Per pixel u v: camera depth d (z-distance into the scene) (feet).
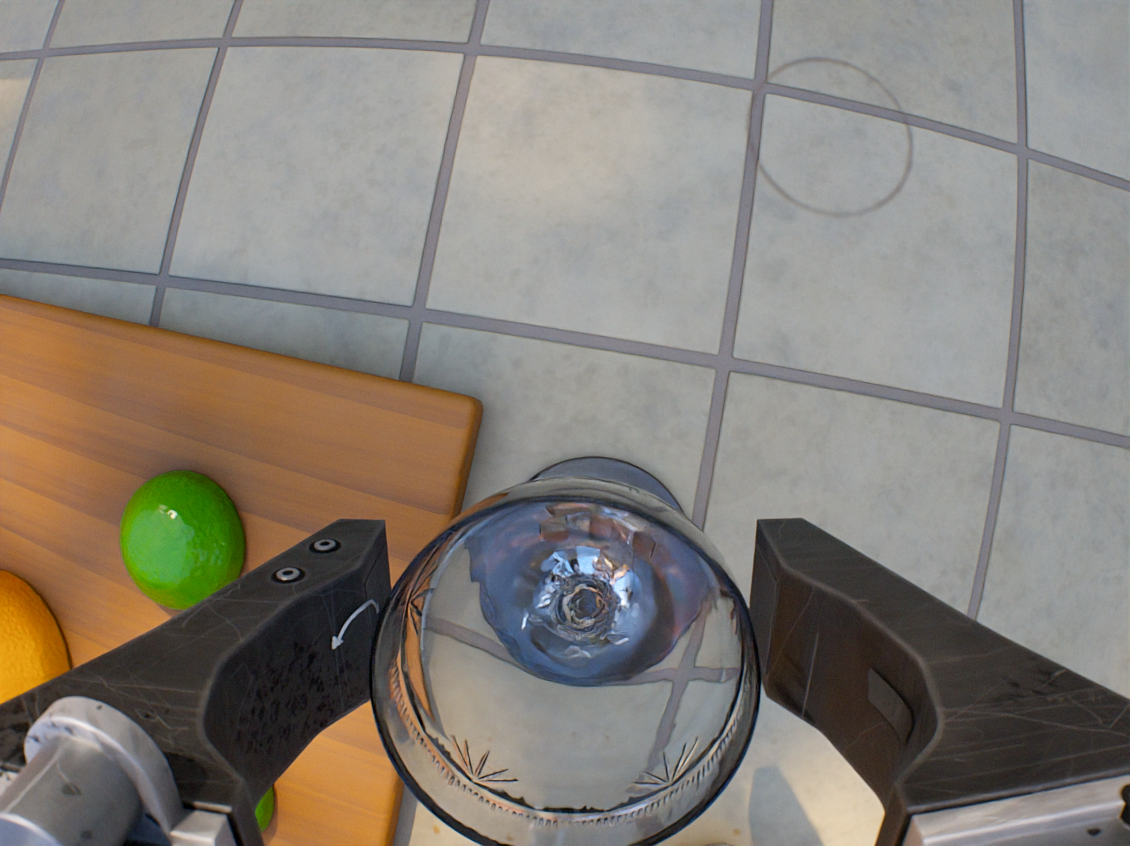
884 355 0.858
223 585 0.833
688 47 0.887
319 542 0.438
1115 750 0.232
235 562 0.838
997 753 0.244
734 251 0.880
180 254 0.939
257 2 0.941
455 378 0.903
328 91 0.926
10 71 0.983
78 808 0.186
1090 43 0.834
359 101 0.921
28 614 0.844
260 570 0.405
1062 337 0.836
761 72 0.881
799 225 0.870
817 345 0.865
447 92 0.911
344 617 0.408
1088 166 0.835
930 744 0.256
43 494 0.889
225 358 0.867
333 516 0.851
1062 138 0.838
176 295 0.939
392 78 0.918
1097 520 0.826
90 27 0.969
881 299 0.859
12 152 0.979
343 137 0.922
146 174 0.948
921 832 0.216
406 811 0.897
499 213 0.903
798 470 0.864
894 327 0.857
